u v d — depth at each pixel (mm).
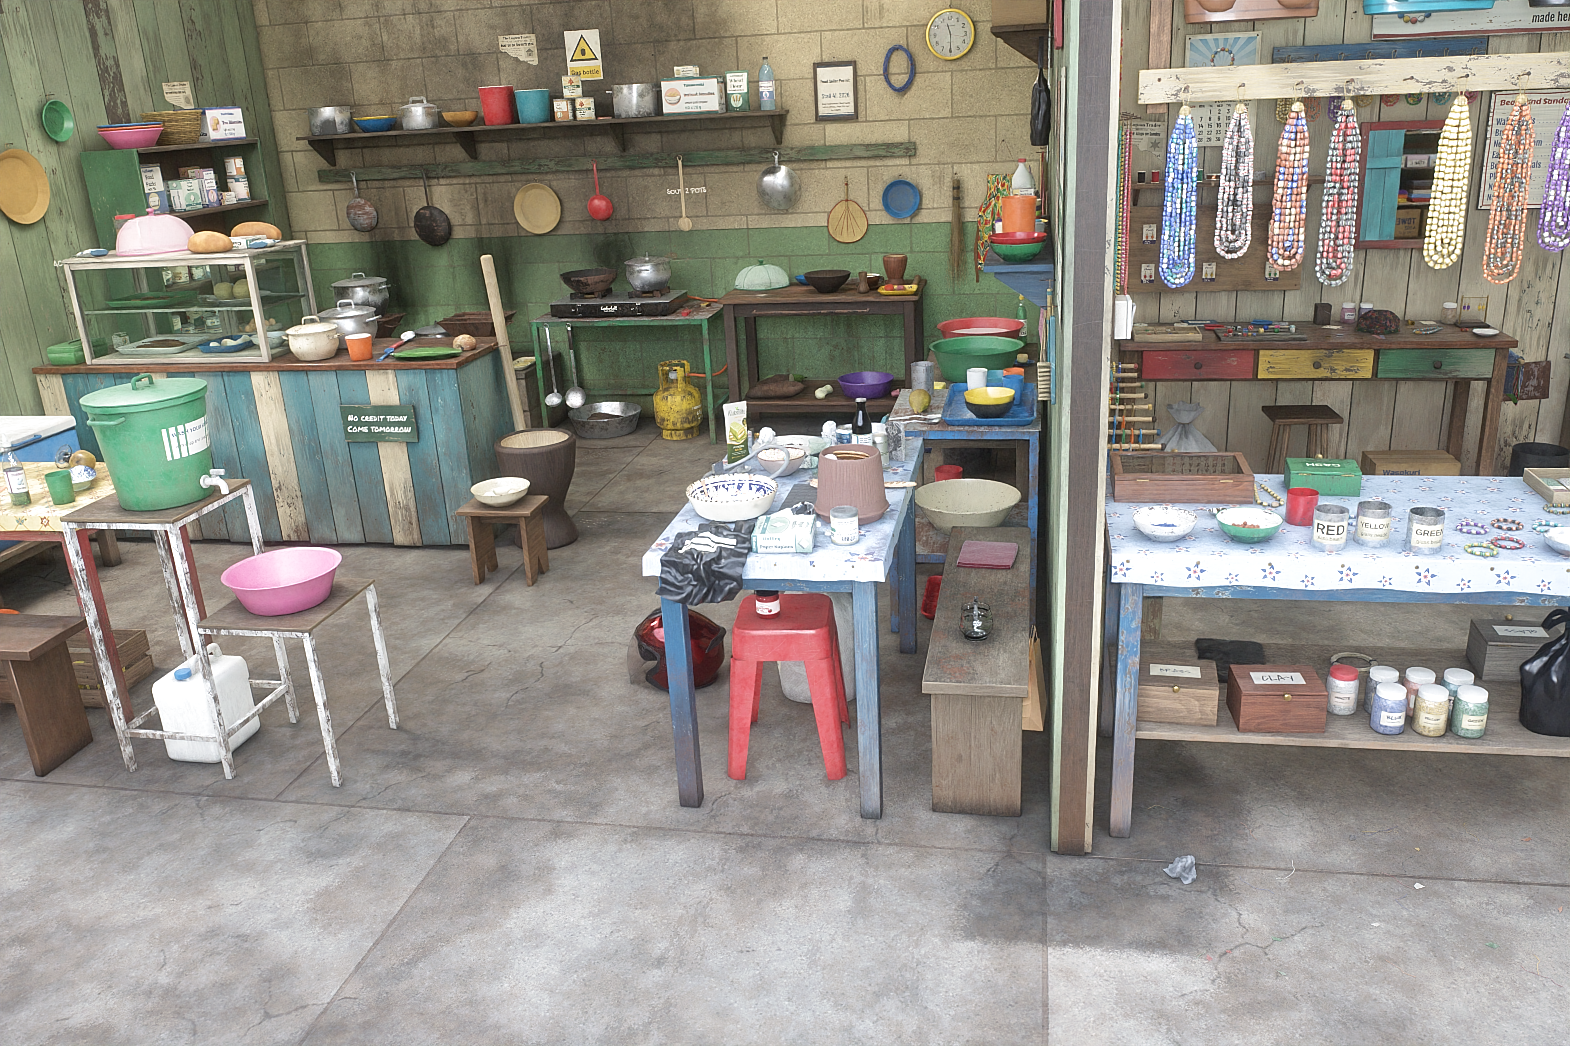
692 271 6987
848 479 3115
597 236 7023
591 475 6275
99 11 5790
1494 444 4916
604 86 6727
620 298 6712
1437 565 2649
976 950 2693
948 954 2685
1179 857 2971
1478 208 5019
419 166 7059
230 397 5258
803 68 6497
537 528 4909
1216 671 3007
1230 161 2392
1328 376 4944
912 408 4242
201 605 4236
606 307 6612
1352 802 3151
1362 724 2938
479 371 5231
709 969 2679
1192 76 2392
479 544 4905
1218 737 2931
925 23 6307
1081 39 2382
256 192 6597
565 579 4923
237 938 2854
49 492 3704
